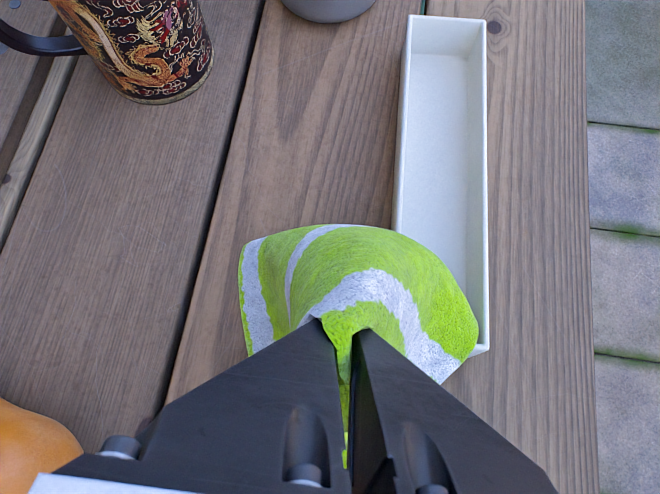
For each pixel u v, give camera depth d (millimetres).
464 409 104
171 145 316
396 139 314
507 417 261
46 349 273
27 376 268
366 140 318
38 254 291
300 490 71
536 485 86
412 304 186
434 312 227
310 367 104
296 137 319
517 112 326
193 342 274
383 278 154
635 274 1119
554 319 279
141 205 302
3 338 275
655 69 1309
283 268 226
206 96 329
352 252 172
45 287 284
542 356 272
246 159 313
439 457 87
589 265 290
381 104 328
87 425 259
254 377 95
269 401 89
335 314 122
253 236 295
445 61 336
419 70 333
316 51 342
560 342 275
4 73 317
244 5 355
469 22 308
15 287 284
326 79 334
